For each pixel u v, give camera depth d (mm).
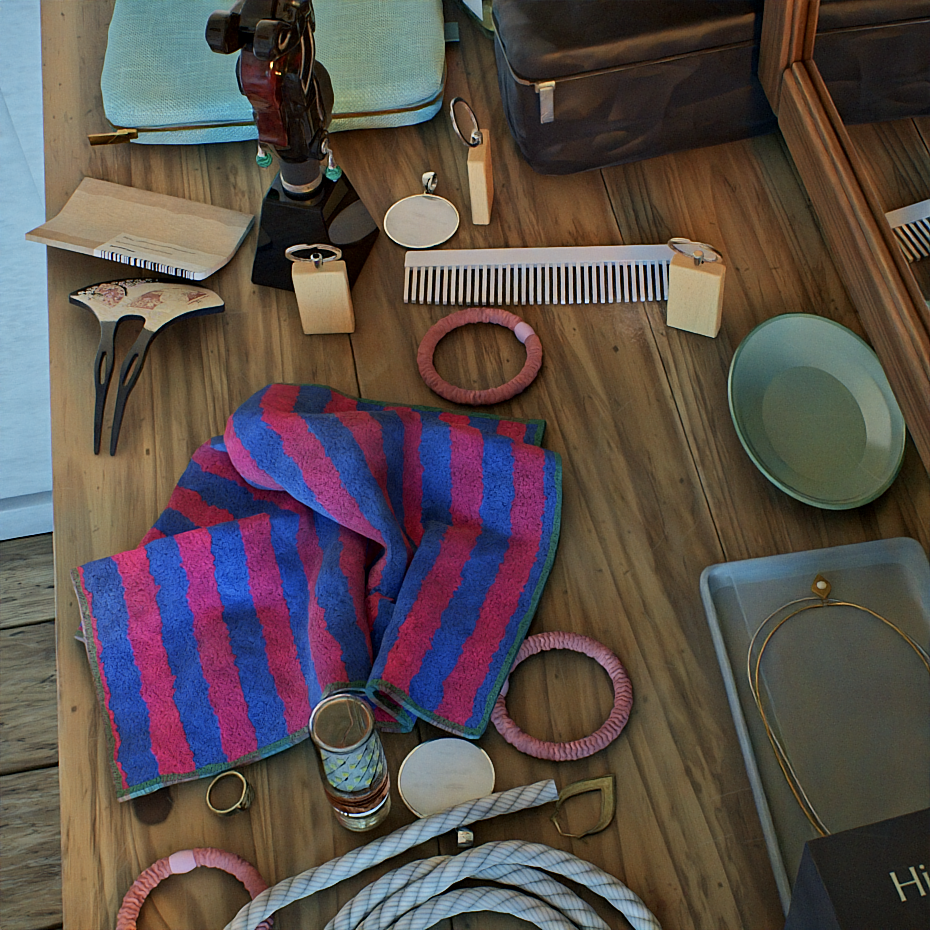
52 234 989
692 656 811
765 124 1016
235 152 1047
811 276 956
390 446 842
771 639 814
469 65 1085
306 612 826
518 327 933
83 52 1116
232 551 828
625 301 952
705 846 752
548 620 828
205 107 1027
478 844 758
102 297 953
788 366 910
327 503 823
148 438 913
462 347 939
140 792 775
